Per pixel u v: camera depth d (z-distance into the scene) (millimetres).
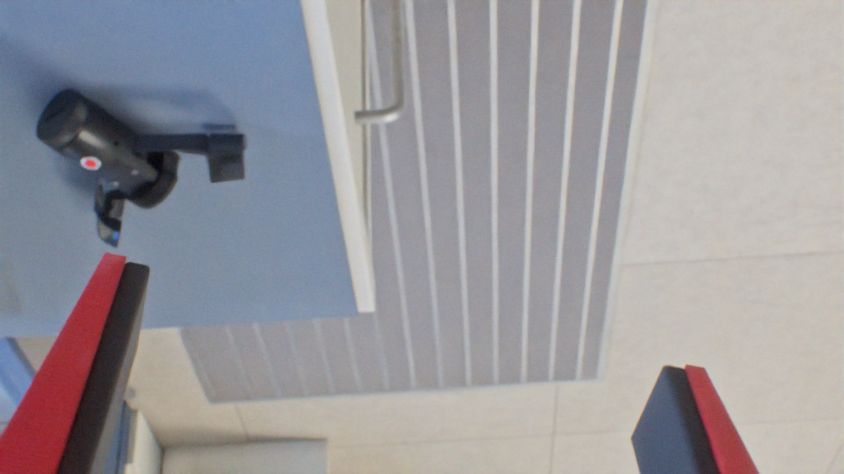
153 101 679
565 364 2178
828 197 1796
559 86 1570
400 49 910
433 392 2254
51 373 82
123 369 88
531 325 2062
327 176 740
